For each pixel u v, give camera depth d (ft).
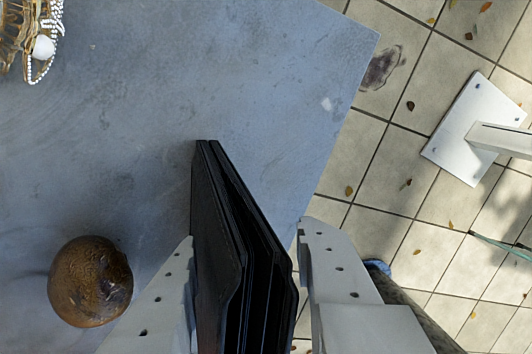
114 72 0.551
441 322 5.689
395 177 4.328
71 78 0.538
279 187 0.712
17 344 0.676
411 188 4.469
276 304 0.283
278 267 0.271
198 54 0.577
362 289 0.228
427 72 3.908
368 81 3.738
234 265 0.237
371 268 4.684
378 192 4.340
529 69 4.297
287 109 0.655
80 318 0.524
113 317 0.547
